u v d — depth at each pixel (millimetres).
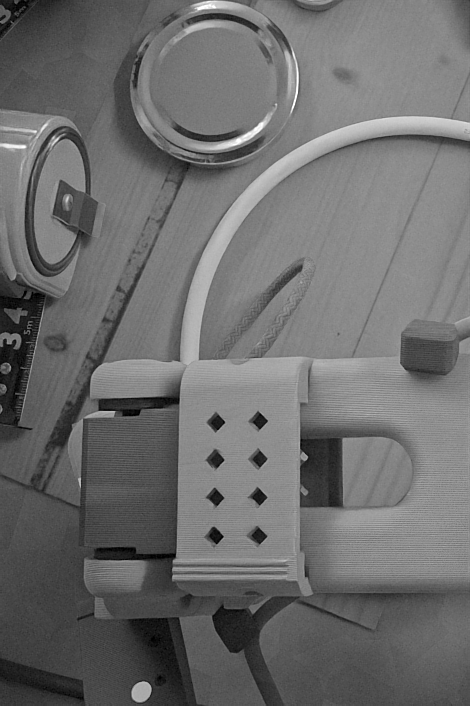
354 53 507
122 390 280
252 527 265
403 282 489
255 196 489
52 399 482
